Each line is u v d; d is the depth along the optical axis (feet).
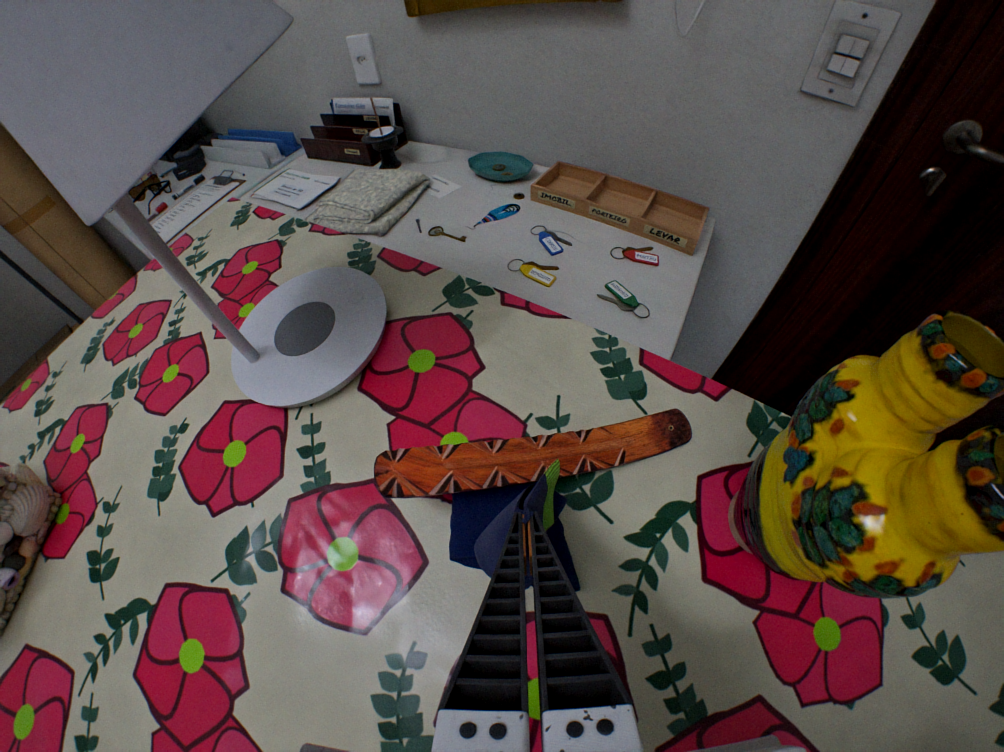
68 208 3.532
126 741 0.567
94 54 0.339
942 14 0.729
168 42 0.388
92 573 0.818
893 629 0.586
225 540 0.888
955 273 1.258
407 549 0.867
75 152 0.402
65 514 0.931
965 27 0.710
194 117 0.453
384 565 0.845
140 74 0.384
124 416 1.163
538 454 0.895
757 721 0.549
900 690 0.511
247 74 3.159
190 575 0.828
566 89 1.900
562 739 0.229
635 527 0.847
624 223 1.835
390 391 1.136
